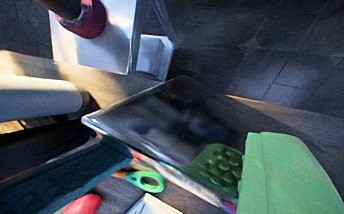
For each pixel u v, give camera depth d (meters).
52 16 0.367
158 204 0.210
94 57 0.372
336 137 0.117
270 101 0.751
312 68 0.647
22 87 0.113
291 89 0.702
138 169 0.214
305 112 0.118
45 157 0.152
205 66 0.791
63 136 0.159
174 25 0.765
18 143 0.115
